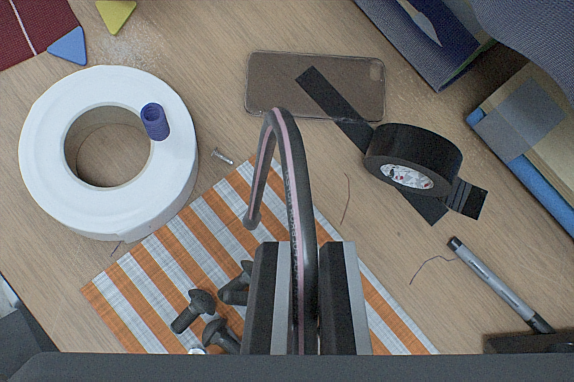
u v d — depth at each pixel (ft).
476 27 1.961
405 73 2.206
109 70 1.936
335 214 2.075
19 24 2.128
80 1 2.167
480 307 2.047
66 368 0.331
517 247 2.101
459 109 2.193
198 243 2.012
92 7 2.166
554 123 1.914
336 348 0.399
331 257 0.513
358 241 2.062
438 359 0.333
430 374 0.324
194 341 1.944
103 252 1.986
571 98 1.288
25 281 1.946
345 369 0.328
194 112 2.112
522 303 2.018
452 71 1.955
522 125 1.904
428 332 2.015
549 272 2.091
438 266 2.065
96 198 1.843
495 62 2.245
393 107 2.175
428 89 2.200
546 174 1.924
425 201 2.106
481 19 1.293
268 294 0.461
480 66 2.237
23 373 0.334
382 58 2.212
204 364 0.333
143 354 0.340
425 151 1.847
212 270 1.997
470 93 2.210
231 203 2.049
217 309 1.972
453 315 2.034
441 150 1.860
